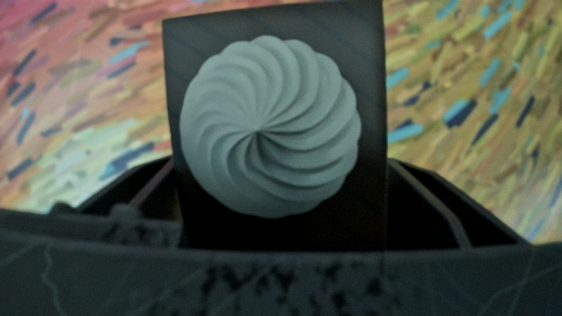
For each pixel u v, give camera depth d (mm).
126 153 233
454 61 245
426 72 244
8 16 223
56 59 227
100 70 230
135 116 233
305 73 54
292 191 58
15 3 223
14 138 226
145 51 232
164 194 73
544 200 254
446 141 246
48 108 228
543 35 251
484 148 248
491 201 250
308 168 54
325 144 55
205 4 234
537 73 251
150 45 232
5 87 225
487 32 247
